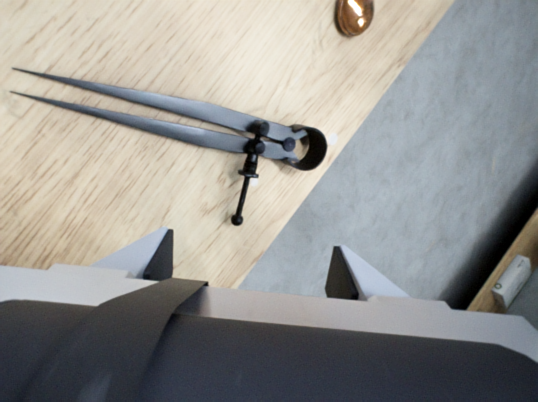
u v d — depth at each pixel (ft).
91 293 0.201
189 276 0.875
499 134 6.835
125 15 0.616
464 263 7.981
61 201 0.662
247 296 0.215
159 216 0.779
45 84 0.588
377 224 5.682
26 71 0.565
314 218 4.851
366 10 0.831
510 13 5.683
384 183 5.420
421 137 5.531
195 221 0.832
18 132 0.590
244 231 0.920
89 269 0.277
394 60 1.002
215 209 0.850
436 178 6.160
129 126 0.682
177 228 0.812
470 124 6.162
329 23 0.845
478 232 7.824
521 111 6.995
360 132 4.766
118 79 0.644
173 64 0.686
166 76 0.687
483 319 0.219
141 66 0.657
